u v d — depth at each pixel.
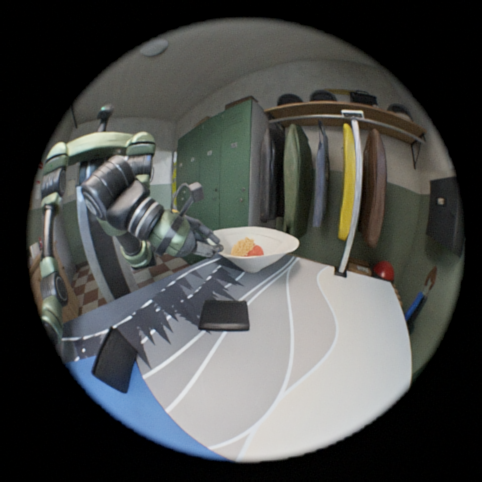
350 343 0.180
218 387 0.128
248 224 0.988
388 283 0.338
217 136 0.931
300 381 0.133
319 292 0.368
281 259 0.585
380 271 0.625
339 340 0.198
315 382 0.123
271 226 1.296
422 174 0.274
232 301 0.321
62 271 0.381
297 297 0.356
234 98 1.186
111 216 0.108
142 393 0.066
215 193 1.102
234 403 0.101
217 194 1.090
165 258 2.048
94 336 0.112
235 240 0.570
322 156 0.543
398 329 0.139
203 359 0.179
